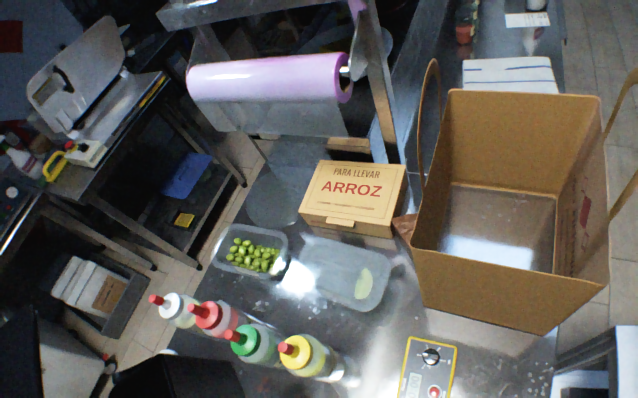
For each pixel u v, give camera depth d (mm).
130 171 2352
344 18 943
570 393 867
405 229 583
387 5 853
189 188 1853
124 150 1342
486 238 593
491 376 475
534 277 323
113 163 1307
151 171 2256
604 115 1574
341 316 604
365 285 602
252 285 702
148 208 1995
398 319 569
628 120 1509
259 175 879
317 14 1005
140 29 2591
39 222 1939
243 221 809
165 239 1843
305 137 729
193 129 1692
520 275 331
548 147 498
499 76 787
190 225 1814
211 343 659
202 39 604
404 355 534
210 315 506
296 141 756
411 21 828
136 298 1902
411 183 710
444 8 1029
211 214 2115
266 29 3321
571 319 1172
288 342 445
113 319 1774
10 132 1601
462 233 614
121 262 2156
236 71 522
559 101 422
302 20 2872
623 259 1208
